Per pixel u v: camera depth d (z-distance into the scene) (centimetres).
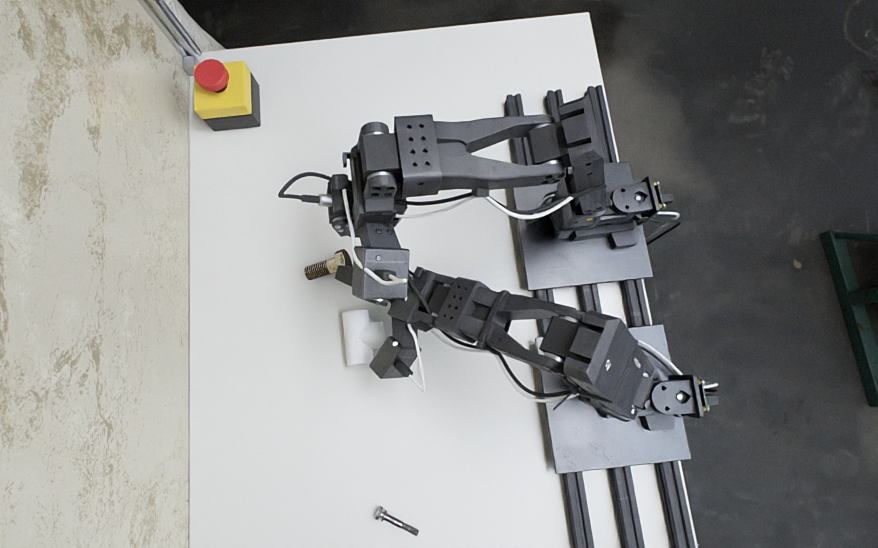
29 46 38.5
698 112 152.7
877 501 128.2
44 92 39.5
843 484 129.1
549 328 34.9
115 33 50.1
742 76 155.1
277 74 65.7
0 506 31.8
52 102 40.3
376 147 32.5
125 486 44.2
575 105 33.6
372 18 161.6
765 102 153.1
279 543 53.4
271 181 62.5
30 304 35.9
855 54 156.2
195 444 55.7
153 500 48.1
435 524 53.6
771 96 153.5
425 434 55.6
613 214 51.8
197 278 59.9
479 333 39.3
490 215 61.1
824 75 154.8
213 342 58.2
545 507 53.8
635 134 151.4
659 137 151.1
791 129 151.0
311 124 64.1
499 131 34.7
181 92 63.2
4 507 32.1
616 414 42.6
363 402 56.5
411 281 46.0
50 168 39.3
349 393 56.7
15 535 32.7
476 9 161.7
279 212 61.6
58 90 41.1
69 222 40.8
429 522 53.6
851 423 132.4
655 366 52.8
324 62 66.0
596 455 52.4
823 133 150.6
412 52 66.2
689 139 150.8
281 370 57.4
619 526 52.9
